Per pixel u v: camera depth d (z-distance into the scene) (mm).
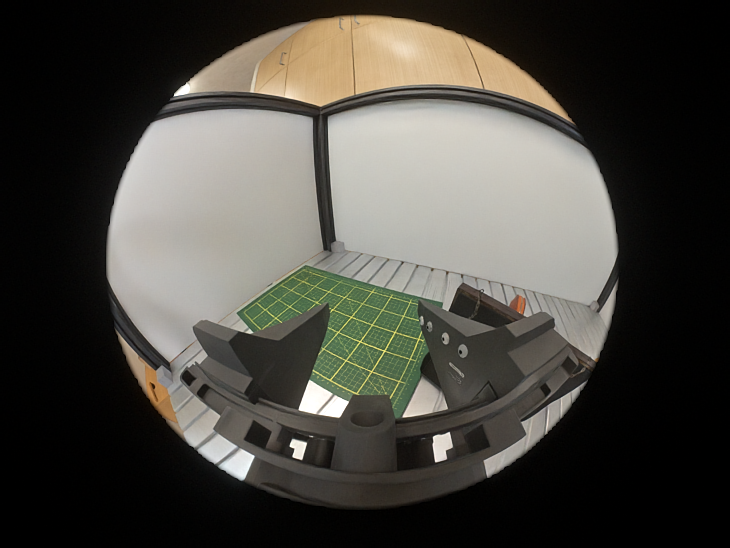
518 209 288
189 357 176
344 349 277
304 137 415
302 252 574
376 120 362
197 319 244
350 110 370
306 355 73
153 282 129
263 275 442
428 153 357
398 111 317
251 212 361
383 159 428
